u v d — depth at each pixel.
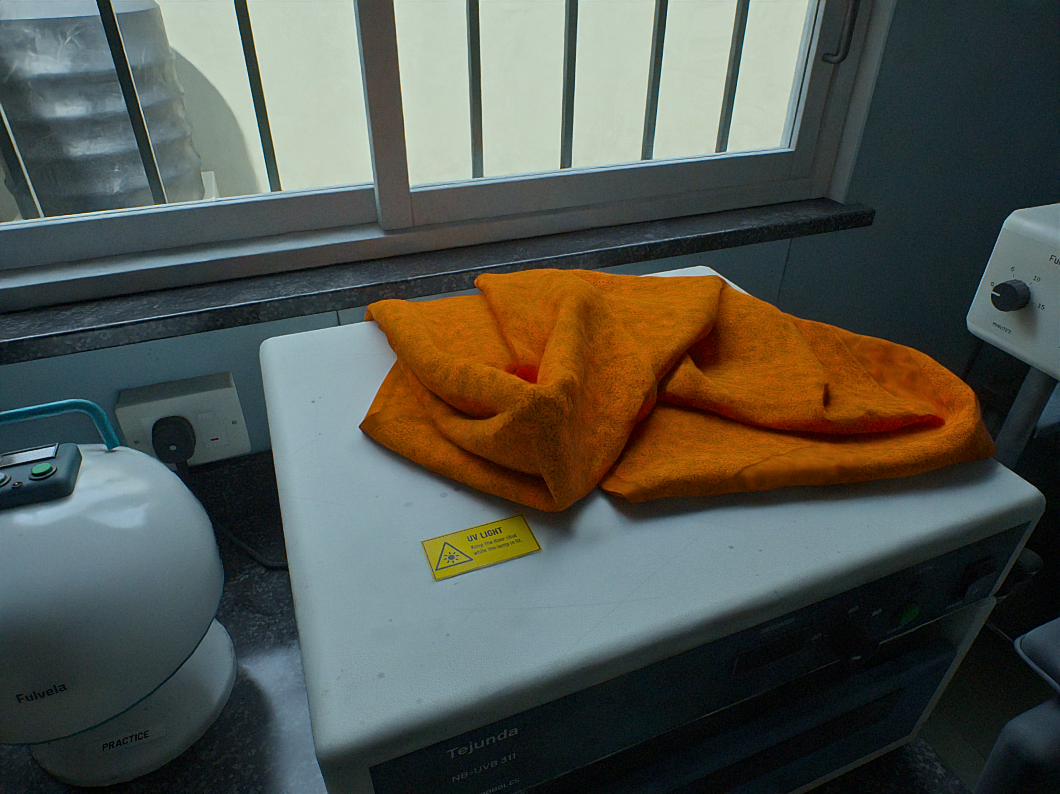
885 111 0.874
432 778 0.309
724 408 0.454
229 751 0.563
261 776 0.546
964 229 1.051
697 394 0.458
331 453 0.438
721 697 0.376
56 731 0.441
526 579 0.354
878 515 0.395
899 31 0.819
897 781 0.546
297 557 0.368
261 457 0.770
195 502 0.553
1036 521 0.416
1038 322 0.636
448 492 0.409
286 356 0.538
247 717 0.588
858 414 0.441
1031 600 1.410
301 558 0.366
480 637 0.325
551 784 0.497
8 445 0.681
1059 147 1.035
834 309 1.035
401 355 0.483
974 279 1.126
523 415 0.372
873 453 0.420
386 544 0.374
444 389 0.425
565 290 0.508
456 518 0.391
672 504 0.402
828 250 0.965
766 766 0.445
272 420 0.473
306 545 0.373
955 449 0.417
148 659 0.464
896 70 0.847
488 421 0.392
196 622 0.505
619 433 0.424
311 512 0.394
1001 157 0.999
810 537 0.380
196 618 0.504
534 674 0.310
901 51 0.835
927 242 1.035
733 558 0.367
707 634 0.337
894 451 0.420
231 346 0.715
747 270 0.928
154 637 0.465
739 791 0.455
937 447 0.417
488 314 0.542
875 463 0.410
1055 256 0.610
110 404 0.699
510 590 0.348
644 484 0.392
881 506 0.401
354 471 0.424
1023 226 0.633
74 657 0.429
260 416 0.770
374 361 0.532
